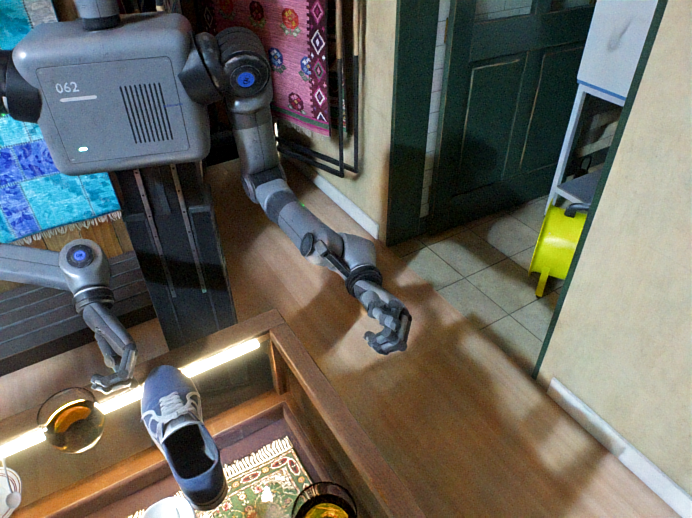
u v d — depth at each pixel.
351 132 2.598
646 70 1.223
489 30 2.165
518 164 2.788
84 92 0.837
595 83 2.308
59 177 2.128
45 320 2.151
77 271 0.834
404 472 1.704
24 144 1.992
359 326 2.236
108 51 0.810
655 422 1.556
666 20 1.144
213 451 0.757
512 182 2.830
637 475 1.674
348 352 2.120
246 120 0.987
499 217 2.892
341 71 2.206
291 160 3.402
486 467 1.714
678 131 1.207
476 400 1.927
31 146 2.009
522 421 1.853
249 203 3.030
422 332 2.204
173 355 0.951
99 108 0.858
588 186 2.713
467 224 2.840
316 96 2.382
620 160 1.367
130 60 0.824
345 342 2.163
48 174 2.099
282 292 2.413
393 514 0.720
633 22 2.063
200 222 1.262
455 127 2.385
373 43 2.168
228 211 2.964
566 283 1.687
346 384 1.992
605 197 1.447
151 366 0.930
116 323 0.830
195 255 1.314
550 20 2.300
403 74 2.120
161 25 0.851
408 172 2.453
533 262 2.240
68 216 2.237
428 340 2.168
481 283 2.451
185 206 1.226
